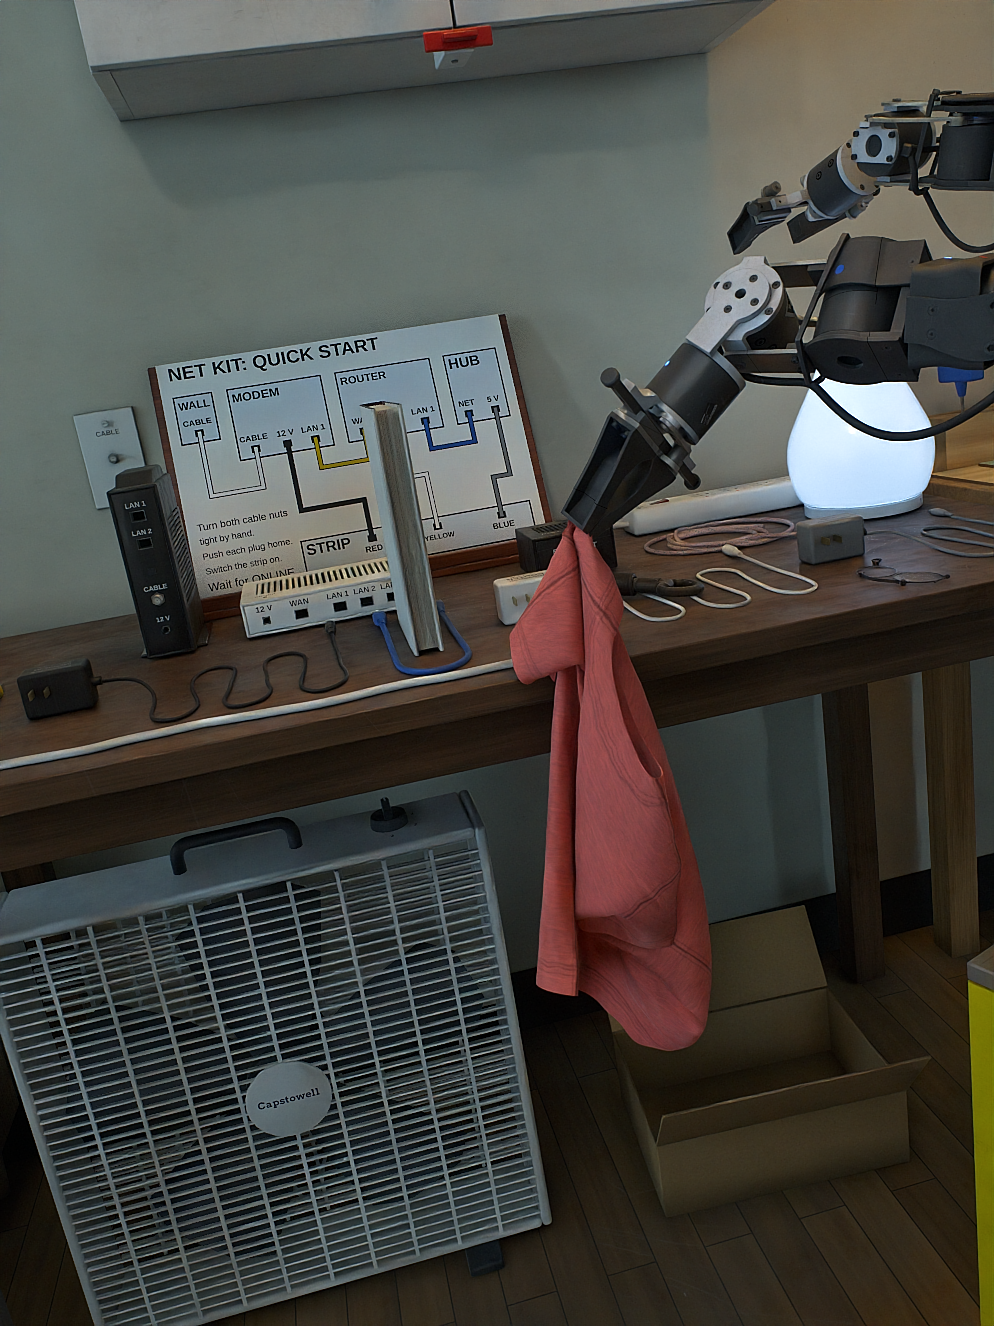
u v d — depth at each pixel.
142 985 1.082
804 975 1.468
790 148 1.404
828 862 1.680
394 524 0.922
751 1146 1.246
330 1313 1.199
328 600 1.118
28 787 0.791
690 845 0.883
